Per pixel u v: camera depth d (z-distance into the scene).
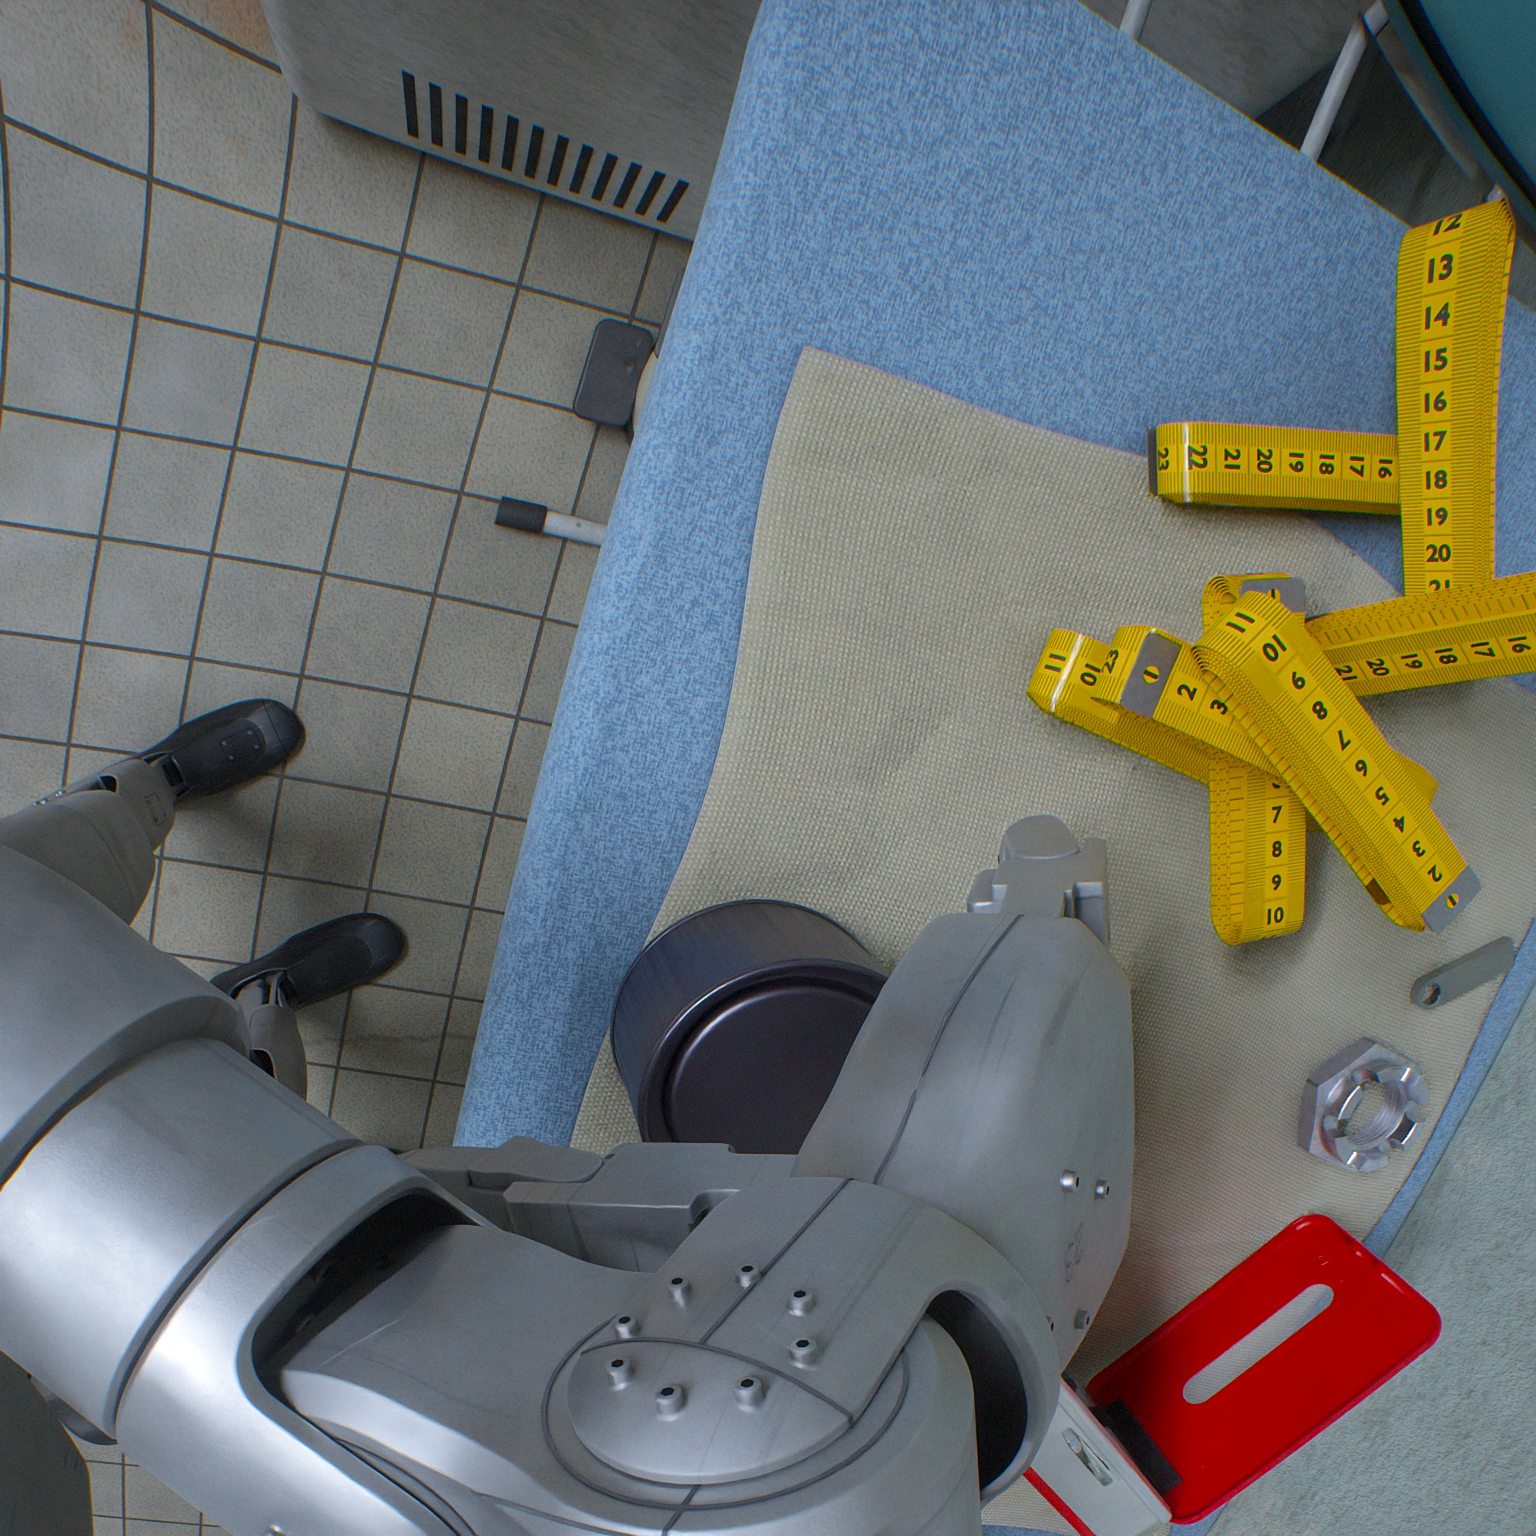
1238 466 0.257
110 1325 0.144
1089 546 0.279
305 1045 1.190
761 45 0.207
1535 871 0.364
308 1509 0.145
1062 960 0.189
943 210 0.227
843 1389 0.132
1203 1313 0.429
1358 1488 0.521
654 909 0.316
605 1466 0.132
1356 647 0.279
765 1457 0.126
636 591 0.269
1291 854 0.301
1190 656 0.249
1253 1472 0.371
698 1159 0.210
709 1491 0.126
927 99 0.214
